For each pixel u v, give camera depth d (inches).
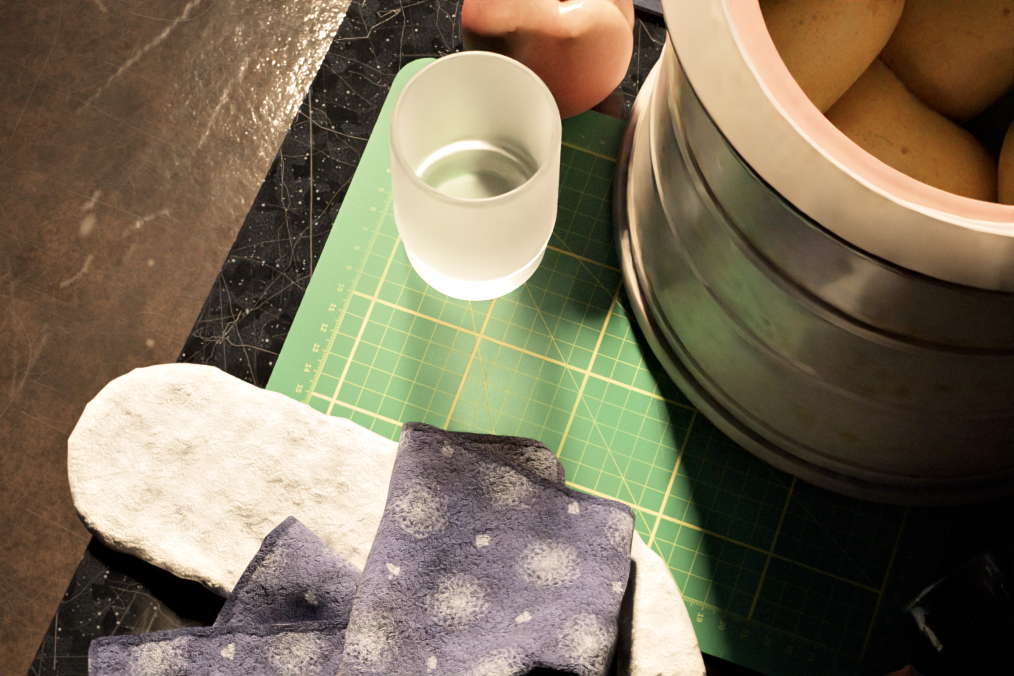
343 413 40.48
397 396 40.60
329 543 39.48
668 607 39.02
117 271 87.06
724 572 39.57
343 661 37.55
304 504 39.64
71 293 86.73
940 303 33.51
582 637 37.50
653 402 40.63
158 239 87.53
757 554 39.69
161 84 89.81
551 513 39.20
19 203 87.98
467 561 38.52
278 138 89.06
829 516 39.94
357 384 40.67
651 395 40.67
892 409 37.02
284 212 41.92
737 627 39.24
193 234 87.62
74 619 39.25
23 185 88.25
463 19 41.21
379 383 40.68
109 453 40.09
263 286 41.42
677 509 39.95
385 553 38.28
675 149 36.65
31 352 85.88
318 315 41.12
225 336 41.07
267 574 38.96
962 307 33.48
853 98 38.27
